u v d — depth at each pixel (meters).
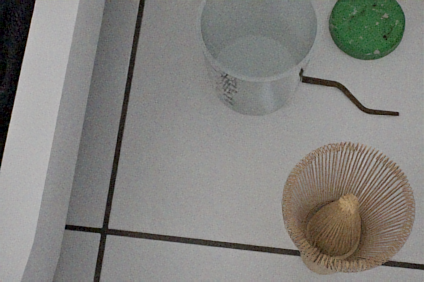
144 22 0.557
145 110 0.536
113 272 0.501
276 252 0.505
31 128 0.298
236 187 0.518
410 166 0.521
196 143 0.528
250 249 0.506
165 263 0.503
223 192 0.517
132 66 0.547
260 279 0.499
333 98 0.537
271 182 0.519
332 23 0.543
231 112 0.534
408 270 0.500
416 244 0.505
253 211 0.513
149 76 0.543
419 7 0.558
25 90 0.304
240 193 0.517
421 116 0.532
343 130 0.529
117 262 0.503
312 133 0.529
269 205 0.514
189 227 0.510
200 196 0.516
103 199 0.516
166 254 0.505
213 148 0.527
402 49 0.548
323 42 0.550
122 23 0.556
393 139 0.527
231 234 0.508
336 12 0.545
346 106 0.535
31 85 0.304
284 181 0.519
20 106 0.302
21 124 0.299
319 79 0.537
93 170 0.522
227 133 0.530
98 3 0.333
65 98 0.306
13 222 0.287
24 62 0.309
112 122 0.533
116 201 0.516
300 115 0.533
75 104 0.311
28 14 0.357
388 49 0.537
